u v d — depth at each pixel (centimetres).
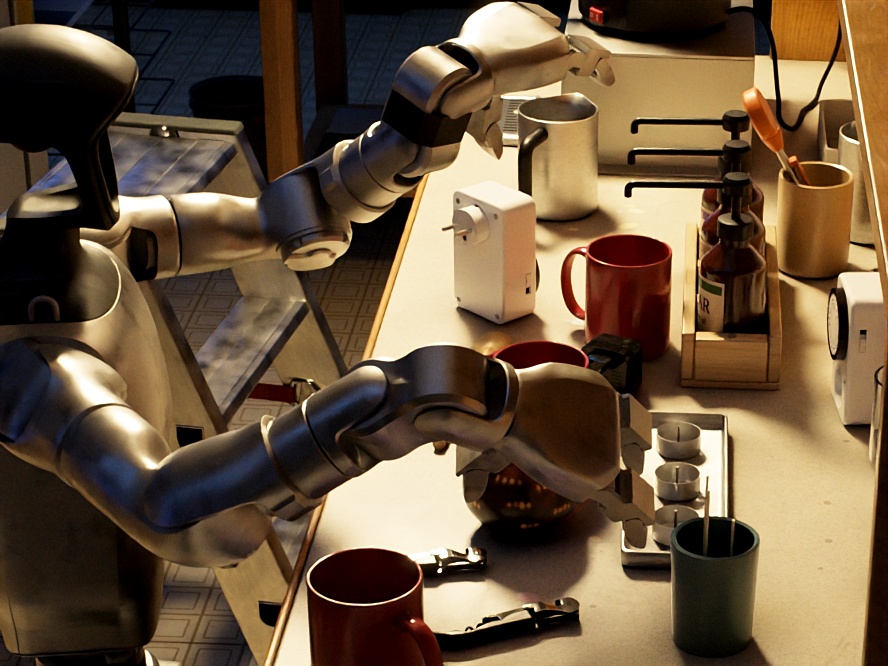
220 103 483.9
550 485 149.5
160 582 182.5
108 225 169.9
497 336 218.4
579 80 259.0
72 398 157.7
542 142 242.8
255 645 296.0
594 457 149.2
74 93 162.8
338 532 187.0
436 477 195.8
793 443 203.5
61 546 172.8
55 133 163.2
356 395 145.6
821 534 189.1
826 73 285.4
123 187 293.0
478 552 182.2
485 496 183.4
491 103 190.5
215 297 447.7
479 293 224.1
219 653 335.2
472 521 189.3
